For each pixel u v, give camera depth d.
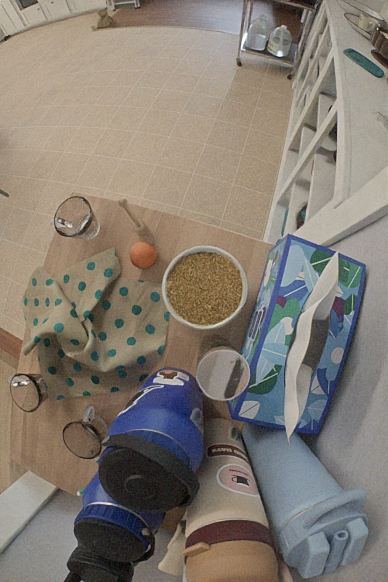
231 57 1.419
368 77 0.407
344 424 0.221
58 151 1.351
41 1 1.177
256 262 0.366
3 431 1.159
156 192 1.289
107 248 0.375
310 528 0.100
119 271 0.365
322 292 0.234
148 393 0.231
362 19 0.379
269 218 1.245
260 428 0.285
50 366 0.343
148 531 0.138
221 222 1.260
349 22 0.421
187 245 0.371
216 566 0.084
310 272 0.275
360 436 0.186
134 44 1.480
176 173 1.299
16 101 1.459
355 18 0.432
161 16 1.553
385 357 0.200
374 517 0.103
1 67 1.601
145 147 1.326
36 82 1.478
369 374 0.216
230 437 0.277
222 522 0.127
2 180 1.351
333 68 0.578
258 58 1.415
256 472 0.223
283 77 1.383
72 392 0.348
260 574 0.075
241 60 1.412
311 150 0.681
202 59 1.420
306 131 0.938
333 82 0.644
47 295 0.351
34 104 1.433
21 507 0.269
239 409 0.260
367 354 0.233
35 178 1.335
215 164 1.299
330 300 0.200
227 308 0.321
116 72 1.430
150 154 1.318
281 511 0.137
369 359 0.226
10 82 1.520
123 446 0.135
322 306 0.213
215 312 0.321
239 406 0.260
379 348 0.215
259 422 0.257
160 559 0.281
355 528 0.087
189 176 1.294
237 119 1.334
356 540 0.078
